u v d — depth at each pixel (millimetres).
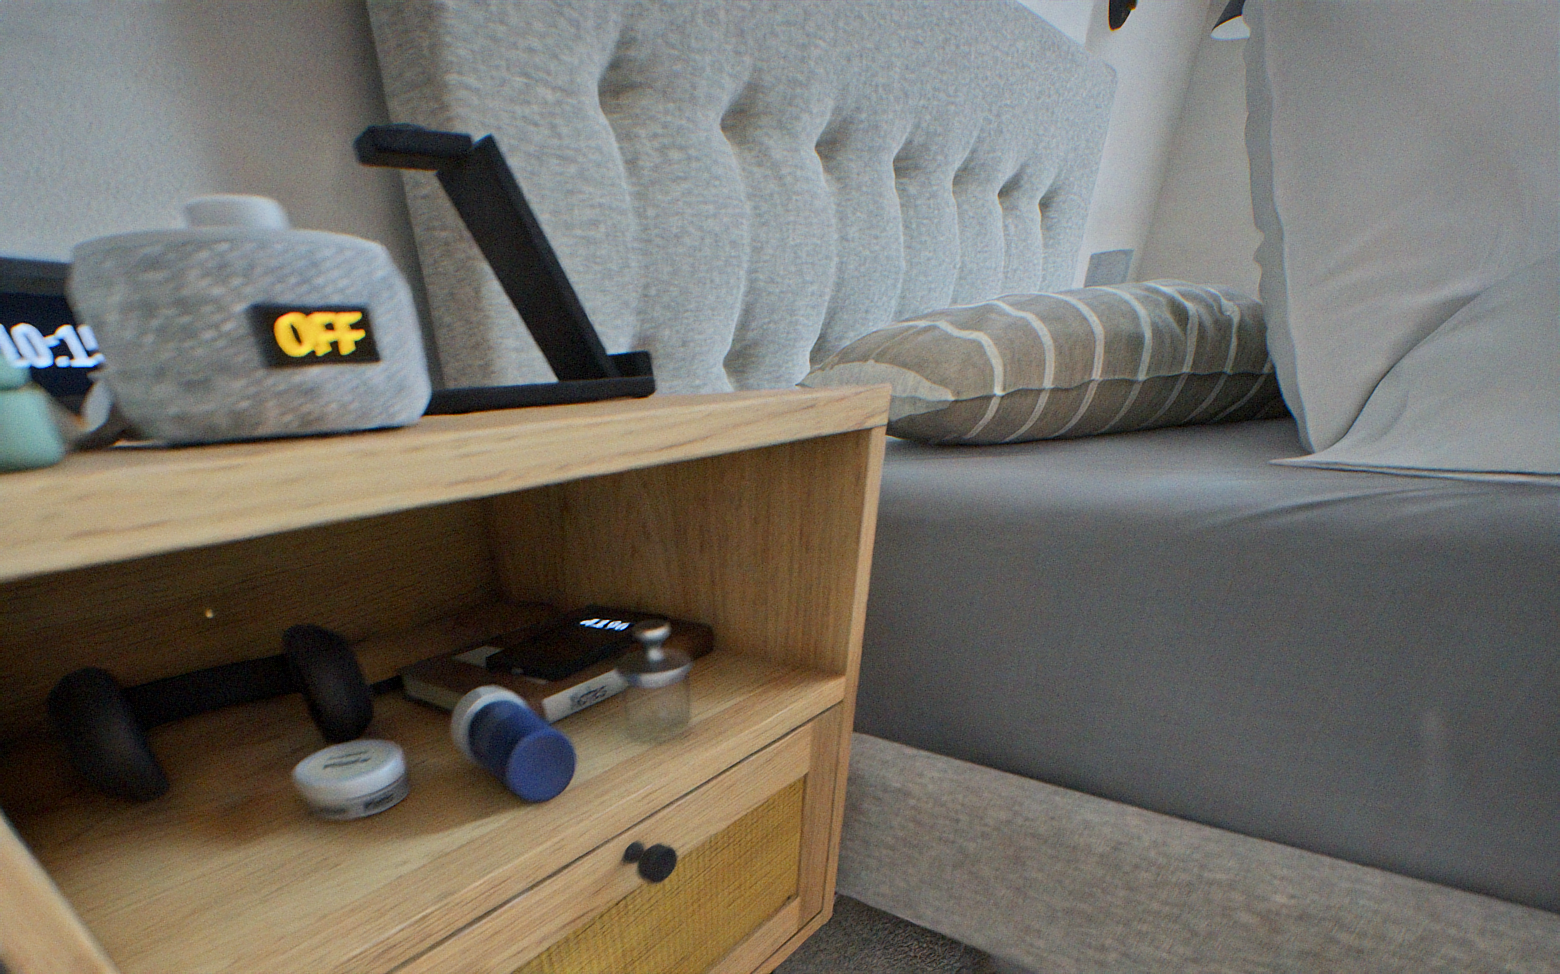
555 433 262
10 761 466
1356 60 491
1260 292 571
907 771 602
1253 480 473
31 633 478
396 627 665
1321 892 444
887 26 894
